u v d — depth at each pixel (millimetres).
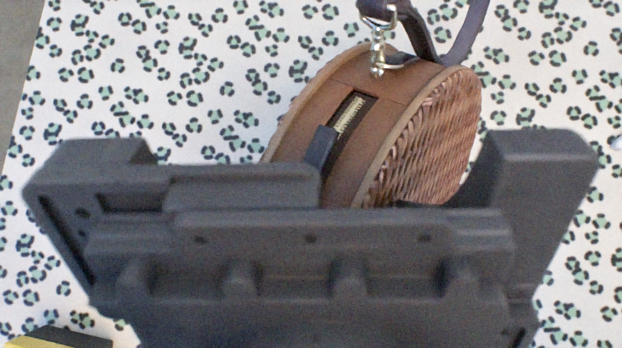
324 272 84
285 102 414
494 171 92
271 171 85
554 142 90
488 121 408
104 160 92
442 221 74
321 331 84
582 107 406
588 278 398
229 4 420
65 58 423
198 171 86
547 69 408
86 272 107
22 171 418
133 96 419
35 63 423
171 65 419
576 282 398
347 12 417
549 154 88
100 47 422
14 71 1268
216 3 421
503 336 121
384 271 83
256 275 81
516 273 112
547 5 411
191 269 84
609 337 395
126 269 80
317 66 415
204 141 415
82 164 91
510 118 407
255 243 79
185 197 83
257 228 76
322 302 81
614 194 401
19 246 415
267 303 82
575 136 91
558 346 396
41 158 418
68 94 421
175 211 82
